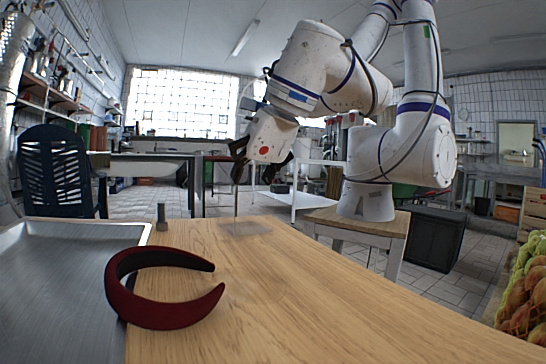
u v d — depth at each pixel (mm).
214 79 6000
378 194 605
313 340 176
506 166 1636
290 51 329
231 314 212
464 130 3916
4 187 253
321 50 312
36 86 1024
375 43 536
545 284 144
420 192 2861
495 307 554
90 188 906
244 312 218
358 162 628
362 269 330
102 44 2686
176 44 4069
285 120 385
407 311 206
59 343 109
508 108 2751
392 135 519
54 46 1240
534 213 678
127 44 3631
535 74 1866
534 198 685
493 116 3150
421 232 1431
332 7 2782
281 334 185
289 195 3343
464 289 975
